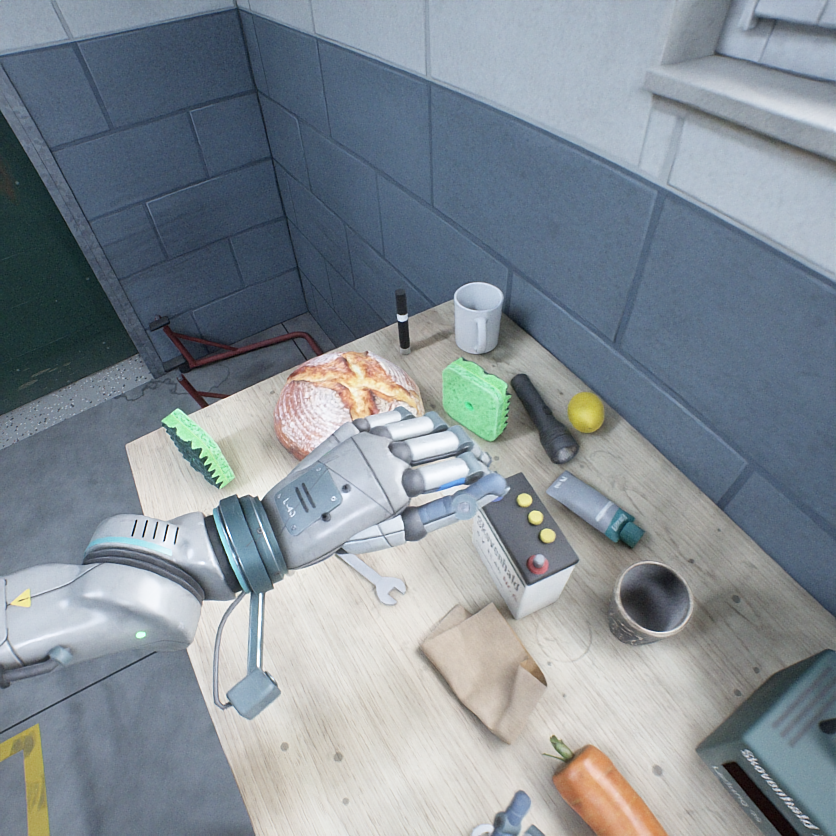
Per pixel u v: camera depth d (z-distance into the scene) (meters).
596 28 0.516
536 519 0.541
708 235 0.523
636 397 0.745
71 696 1.367
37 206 1.677
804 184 0.414
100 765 1.253
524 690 0.504
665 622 0.552
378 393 0.697
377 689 0.558
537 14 0.572
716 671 0.545
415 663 0.575
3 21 1.213
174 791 1.214
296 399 0.718
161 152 1.620
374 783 0.496
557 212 0.714
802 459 0.535
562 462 0.736
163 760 1.261
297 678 0.569
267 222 2.012
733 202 0.479
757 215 0.464
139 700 1.362
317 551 0.312
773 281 0.481
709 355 0.594
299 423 0.703
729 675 0.541
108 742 1.289
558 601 0.613
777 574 0.611
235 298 2.165
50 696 1.367
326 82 1.159
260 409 0.833
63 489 1.843
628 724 0.518
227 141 1.713
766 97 0.407
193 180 1.742
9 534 1.723
